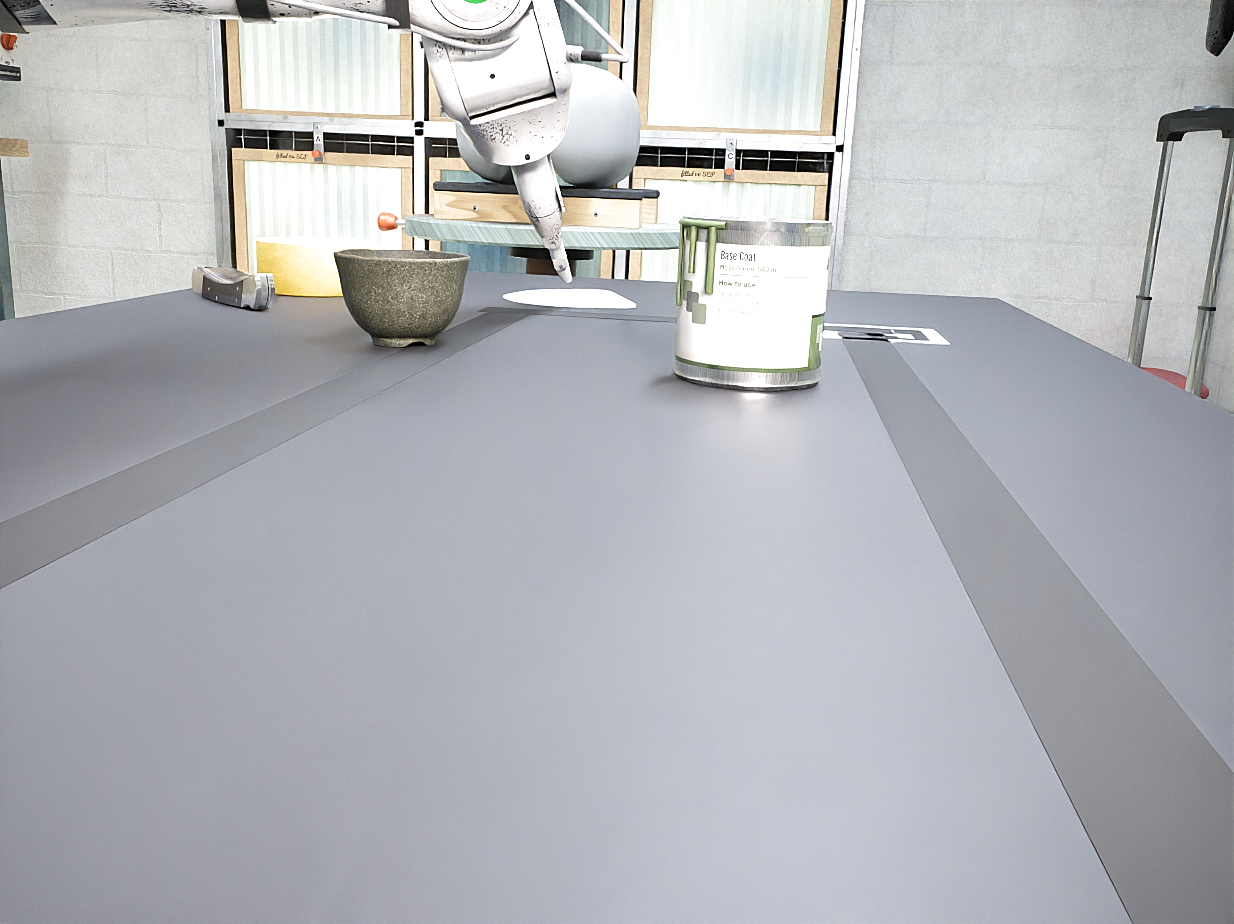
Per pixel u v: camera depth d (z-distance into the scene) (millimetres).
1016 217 3145
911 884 203
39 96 3432
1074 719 269
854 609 332
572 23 2873
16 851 202
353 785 227
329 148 3352
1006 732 261
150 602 316
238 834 209
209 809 217
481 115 867
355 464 471
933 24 3062
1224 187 1642
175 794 222
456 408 591
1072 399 692
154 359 697
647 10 2838
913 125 3126
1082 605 344
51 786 223
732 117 2877
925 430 584
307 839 208
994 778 240
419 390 635
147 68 3369
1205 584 368
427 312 769
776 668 290
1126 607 344
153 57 3360
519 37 812
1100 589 359
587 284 1308
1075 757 251
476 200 1878
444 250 3048
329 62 2977
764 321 666
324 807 219
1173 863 213
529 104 858
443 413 578
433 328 783
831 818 222
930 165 3143
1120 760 250
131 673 272
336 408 578
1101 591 357
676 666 288
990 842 217
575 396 637
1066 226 3133
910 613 331
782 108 2853
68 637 291
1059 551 395
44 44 3394
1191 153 3053
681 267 692
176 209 3455
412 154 3323
